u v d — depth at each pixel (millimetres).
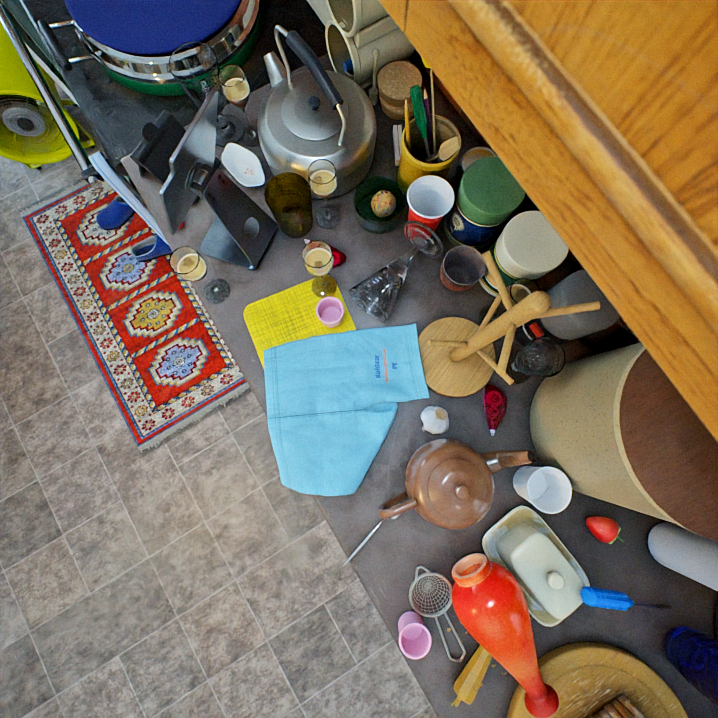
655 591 616
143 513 1500
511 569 589
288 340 688
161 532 1488
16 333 1629
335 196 733
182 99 797
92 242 1698
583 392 519
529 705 543
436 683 593
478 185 596
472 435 660
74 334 1629
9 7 914
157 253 1651
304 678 1399
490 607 517
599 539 609
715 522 402
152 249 1625
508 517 618
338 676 1400
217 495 1513
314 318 695
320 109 649
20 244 1702
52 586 1453
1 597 1446
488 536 613
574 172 211
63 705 1382
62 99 1793
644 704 570
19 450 1543
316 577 1460
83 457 1538
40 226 1712
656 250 185
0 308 1649
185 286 1662
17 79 1436
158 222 732
